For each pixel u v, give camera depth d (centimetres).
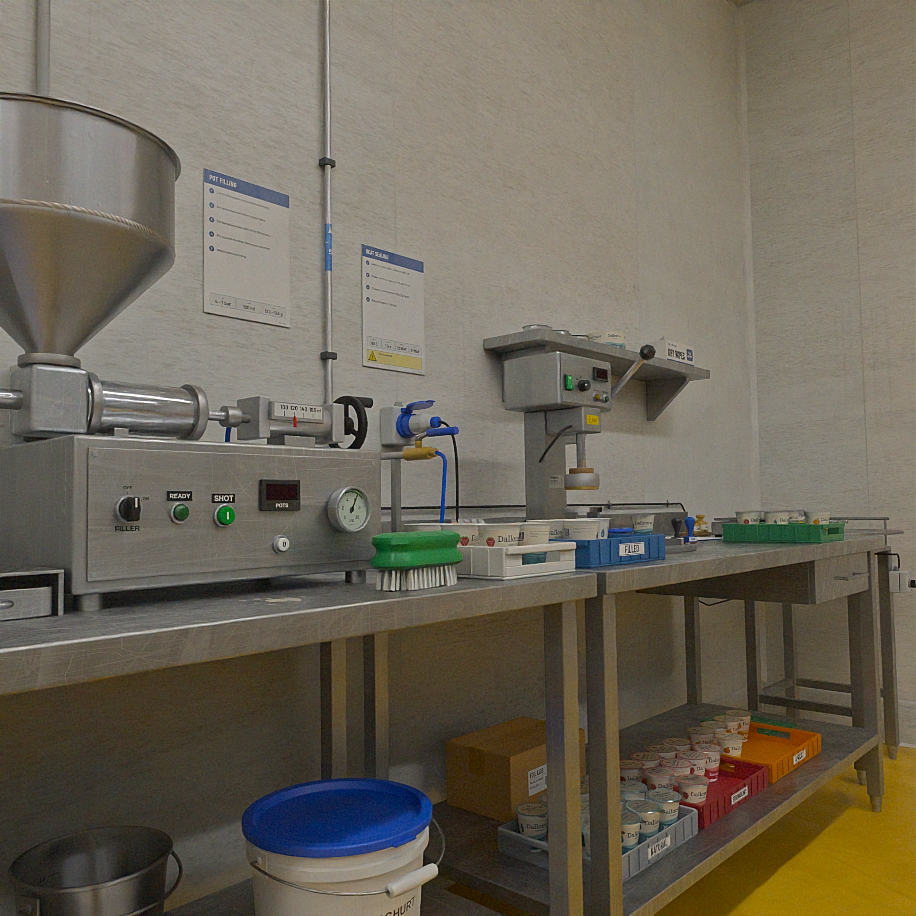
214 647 82.0
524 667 235.0
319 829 116.2
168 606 95.6
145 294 155.3
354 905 108.9
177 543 98.6
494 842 172.2
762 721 262.6
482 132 232.3
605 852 137.7
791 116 353.0
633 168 294.8
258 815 121.4
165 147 102.9
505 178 239.1
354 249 194.7
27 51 141.5
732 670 335.8
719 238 345.9
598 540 144.7
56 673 70.8
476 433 224.3
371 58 201.7
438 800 206.9
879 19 330.0
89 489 91.1
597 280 273.5
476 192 229.1
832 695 333.3
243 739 166.4
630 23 298.1
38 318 98.1
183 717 157.0
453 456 217.0
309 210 185.2
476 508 222.8
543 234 251.9
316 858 108.2
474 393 224.4
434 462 211.5
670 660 298.1
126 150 96.8
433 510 210.4
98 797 144.5
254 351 172.7
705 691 317.2
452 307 219.4
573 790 130.4
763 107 361.6
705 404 328.8
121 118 95.5
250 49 175.5
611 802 138.3
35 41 142.5
